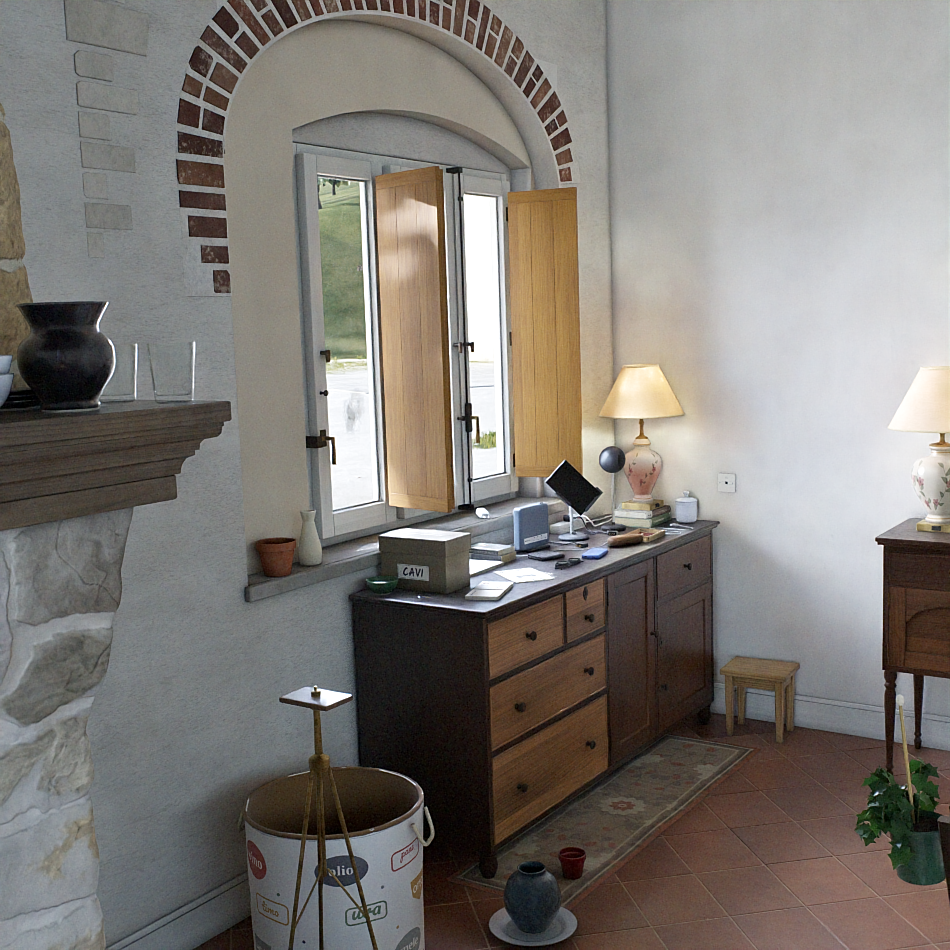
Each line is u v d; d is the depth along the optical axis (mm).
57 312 1712
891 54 4845
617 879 3988
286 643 3931
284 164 3998
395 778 3622
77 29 3162
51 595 1783
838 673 5282
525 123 5109
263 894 3302
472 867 4097
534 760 4178
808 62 5031
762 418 5332
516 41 4892
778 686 5169
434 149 4844
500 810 4009
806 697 5367
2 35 2987
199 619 3612
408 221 4345
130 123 3322
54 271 3141
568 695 4356
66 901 1980
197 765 3631
